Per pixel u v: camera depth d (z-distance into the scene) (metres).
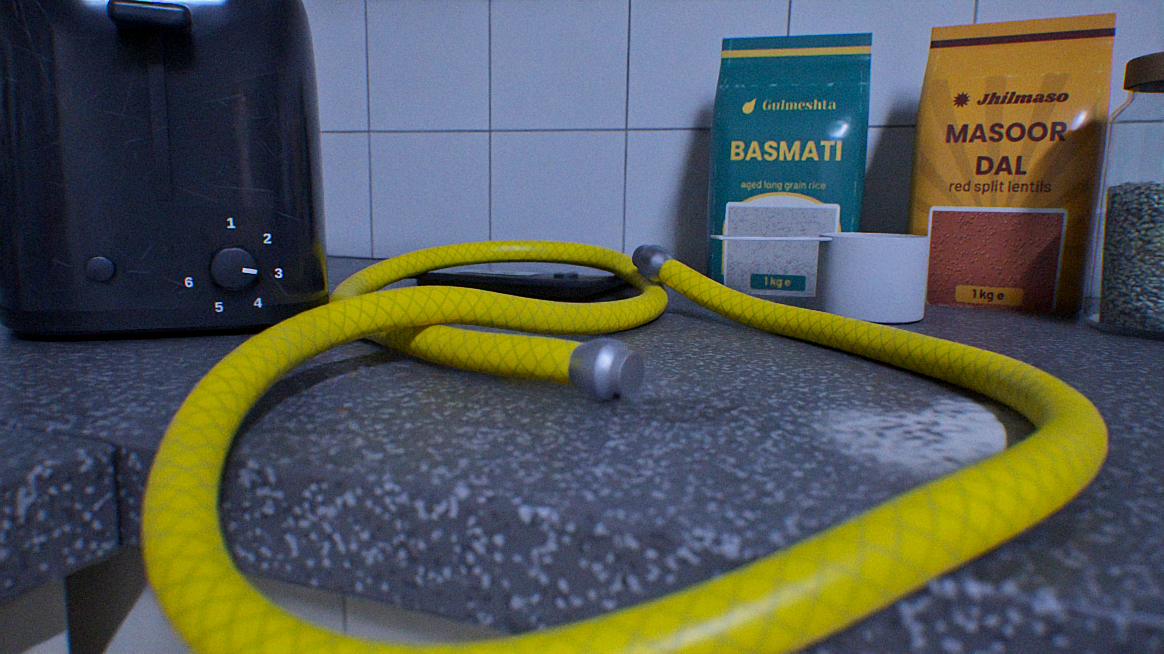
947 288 0.637
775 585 0.165
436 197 0.923
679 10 0.798
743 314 0.511
